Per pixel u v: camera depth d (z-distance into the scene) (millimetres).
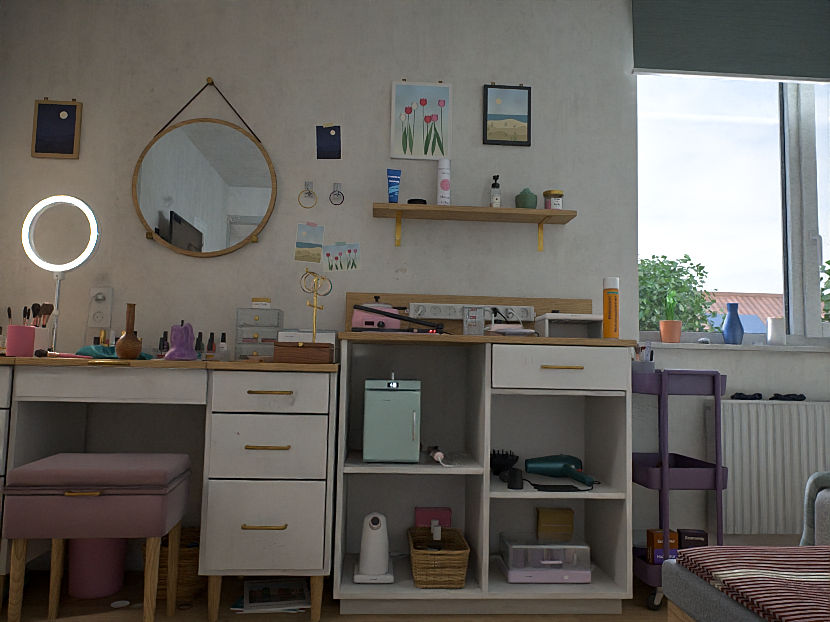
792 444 2440
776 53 2618
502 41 2603
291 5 2556
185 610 1978
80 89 2472
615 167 2591
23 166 2434
